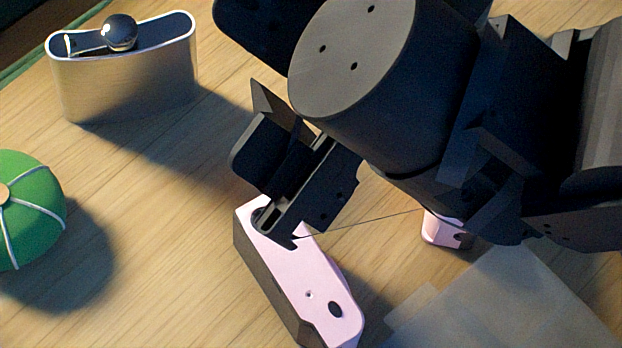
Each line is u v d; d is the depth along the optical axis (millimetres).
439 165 453
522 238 500
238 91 925
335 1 470
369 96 429
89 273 866
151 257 873
